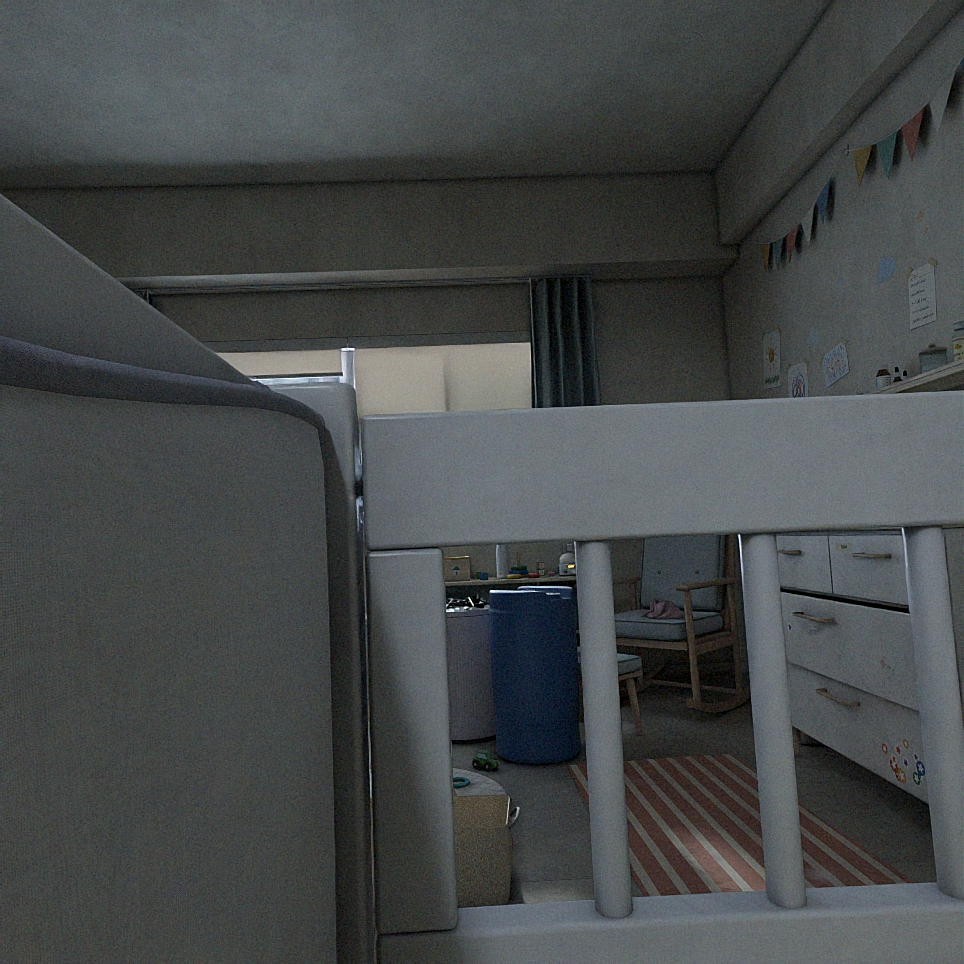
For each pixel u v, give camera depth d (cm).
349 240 427.0
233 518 17.2
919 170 266.6
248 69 326.3
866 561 216.9
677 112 374.4
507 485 32.2
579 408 32.6
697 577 382.5
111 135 373.3
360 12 294.5
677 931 30.9
